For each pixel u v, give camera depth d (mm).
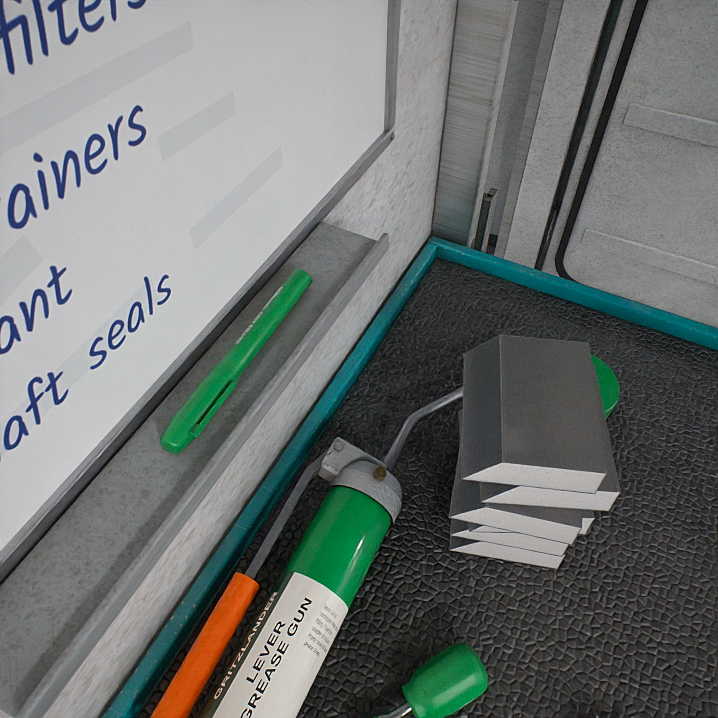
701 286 1860
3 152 210
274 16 316
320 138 406
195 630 479
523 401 431
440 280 727
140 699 443
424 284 723
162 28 253
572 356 457
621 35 1499
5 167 212
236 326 374
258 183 359
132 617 427
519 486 419
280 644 420
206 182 315
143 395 331
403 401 617
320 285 397
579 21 1489
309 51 357
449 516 458
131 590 274
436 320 687
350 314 606
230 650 470
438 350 659
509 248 2047
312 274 404
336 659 467
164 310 321
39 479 282
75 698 397
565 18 1498
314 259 413
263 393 332
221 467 311
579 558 517
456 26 577
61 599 272
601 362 626
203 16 271
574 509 435
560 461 401
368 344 643
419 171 640
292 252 418
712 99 1504
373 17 412
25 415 261
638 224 1816
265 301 388
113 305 285
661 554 520
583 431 416
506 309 698
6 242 223
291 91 355
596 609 491
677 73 1500
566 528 431
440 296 711
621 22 1480
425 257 729
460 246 741
